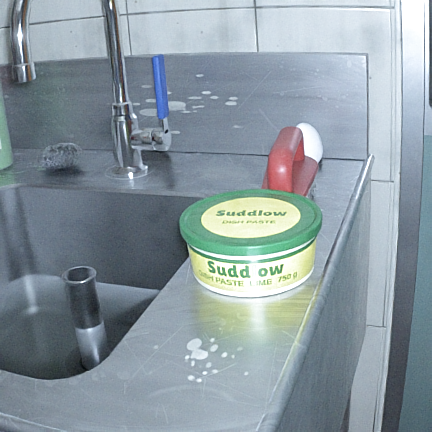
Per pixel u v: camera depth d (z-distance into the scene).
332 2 0.818
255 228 0.561
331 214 0.707
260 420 0.404
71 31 0.961
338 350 0.690
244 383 0.445
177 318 0.532
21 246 0.914
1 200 0.879
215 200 0.627
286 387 0.431
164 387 0.446
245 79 0.873
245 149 0.917
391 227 0.925
